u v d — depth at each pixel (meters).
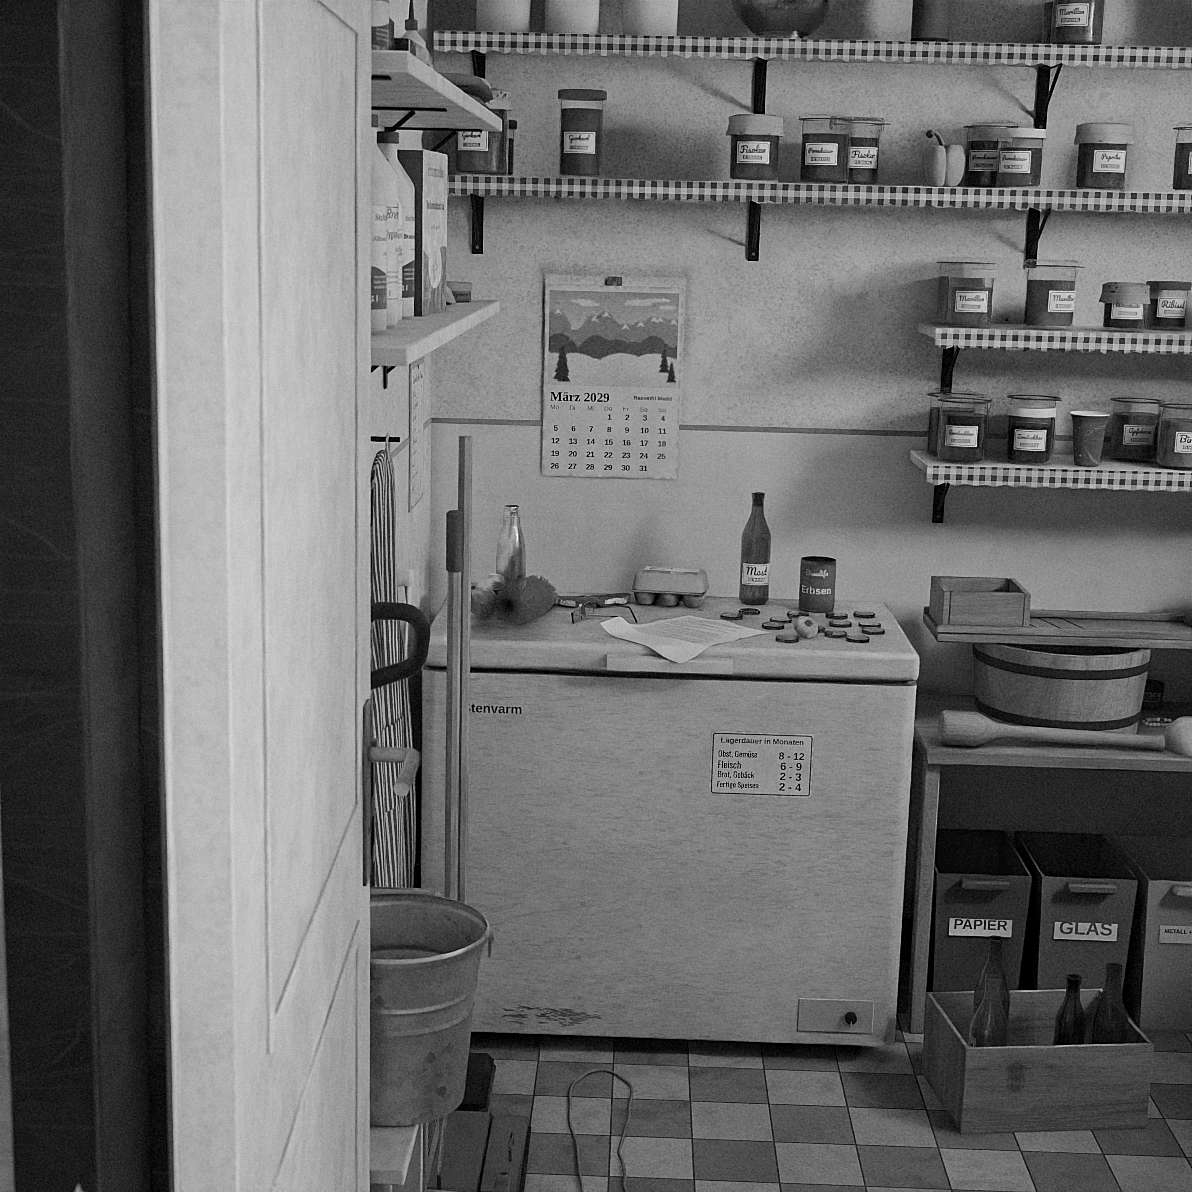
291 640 1.528
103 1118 1.109
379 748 2.091
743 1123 3.484
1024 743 3.817
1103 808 4.254
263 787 1.405
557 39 3.704
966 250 4.017
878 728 3.598
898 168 3.988
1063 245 4.009
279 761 1.480
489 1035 3.833
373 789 3.055
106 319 1.065
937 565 4.154
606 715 3.610
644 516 4.152
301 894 1.621
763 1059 3.755
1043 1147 3.422
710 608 3.941
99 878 1.085
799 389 4.087
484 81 3.035
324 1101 1.812
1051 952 3.894
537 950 3.710
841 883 3.663
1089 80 3.940
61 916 1.066
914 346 4.061
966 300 3.811
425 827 3.674
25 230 0.990
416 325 2.520
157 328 1.198
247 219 1.282
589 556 4.174
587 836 3.660
